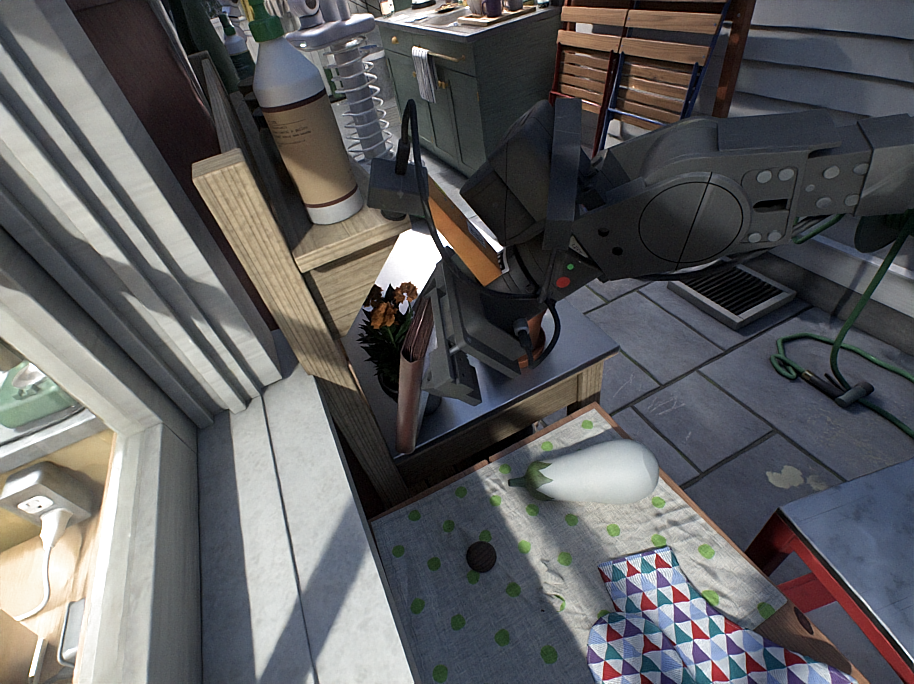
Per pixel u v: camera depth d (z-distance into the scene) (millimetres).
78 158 310
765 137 216
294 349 488
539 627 472
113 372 362
